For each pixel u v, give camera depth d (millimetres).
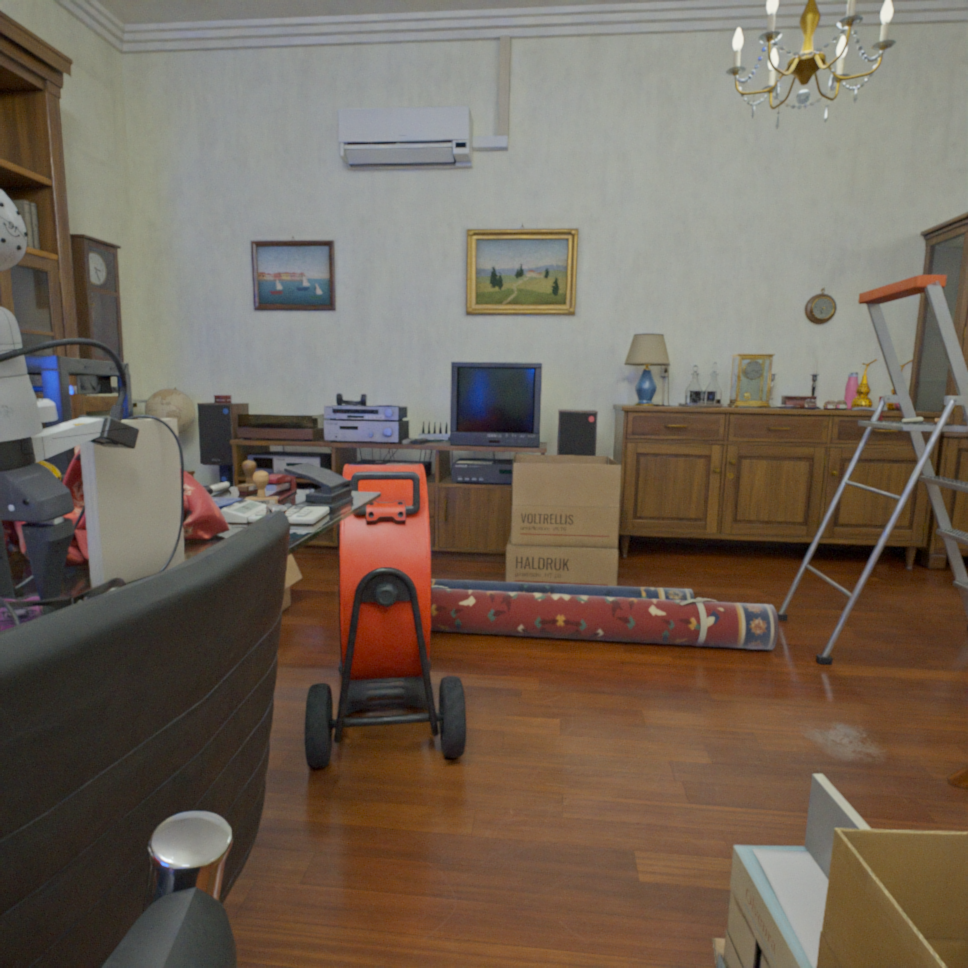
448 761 1699
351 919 1189
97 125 3937
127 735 457
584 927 1180
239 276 4263
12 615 536
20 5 3350
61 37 3631
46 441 596
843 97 3737
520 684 2150
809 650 2480
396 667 1761
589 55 3843
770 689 2146
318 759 1585
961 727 1920
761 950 955
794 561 3801
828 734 1868
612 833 1433
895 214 3801
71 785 414
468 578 3344
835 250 3864
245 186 4171
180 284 4313
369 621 1653
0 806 366
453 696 1657
